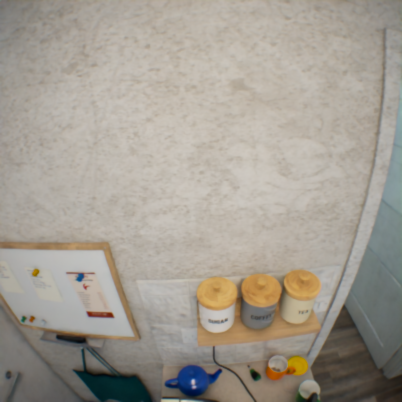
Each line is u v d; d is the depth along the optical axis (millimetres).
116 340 833
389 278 1445
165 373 867
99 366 950
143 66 437
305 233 618
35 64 417
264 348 856
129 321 747
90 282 673
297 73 444
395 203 1417
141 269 663
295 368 777
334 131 497
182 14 392
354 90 453
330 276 686
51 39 396
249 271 671
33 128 481
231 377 839
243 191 562
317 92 460
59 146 503
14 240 621
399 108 1263
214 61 436
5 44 386
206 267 661
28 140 492
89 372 991
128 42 414
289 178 548
